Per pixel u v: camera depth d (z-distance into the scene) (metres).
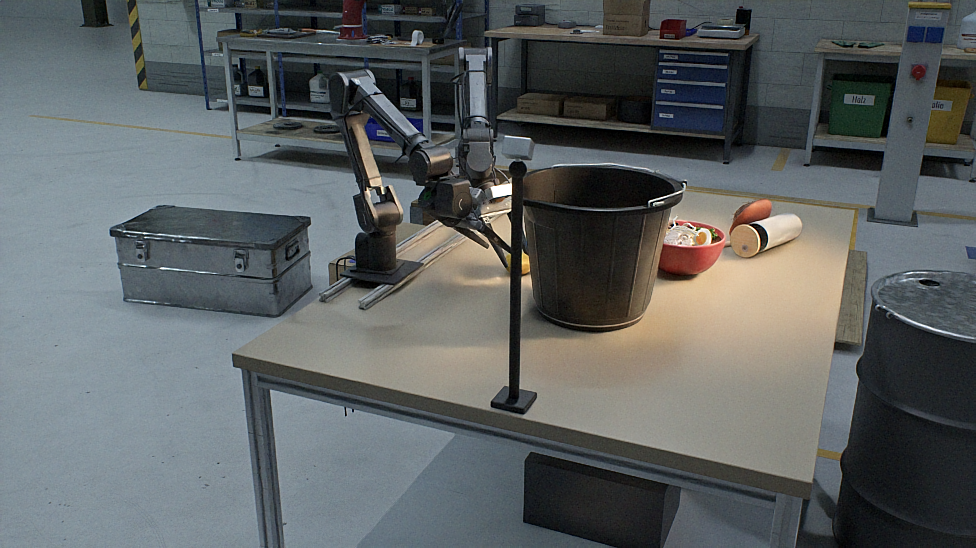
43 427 3.034
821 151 6.976
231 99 6.435
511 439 1.454
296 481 2.743
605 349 1.652
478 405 1.453
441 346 1.660
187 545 2.454
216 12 8.801
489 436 1.467
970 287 2.363
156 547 2.445
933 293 2.322
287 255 3.940
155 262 3.960
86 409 3.150
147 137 7.327
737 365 1.593
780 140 7.082
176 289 3.984
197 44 9.020
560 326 1.747
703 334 1.716
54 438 2.968
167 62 9.245
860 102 6.325
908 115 5.036
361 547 2.097
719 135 6.517
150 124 7.823
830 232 2.310
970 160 6.531
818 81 6.298
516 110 7.416
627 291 1.687
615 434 1.371
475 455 2.469
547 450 1.429
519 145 1.295
